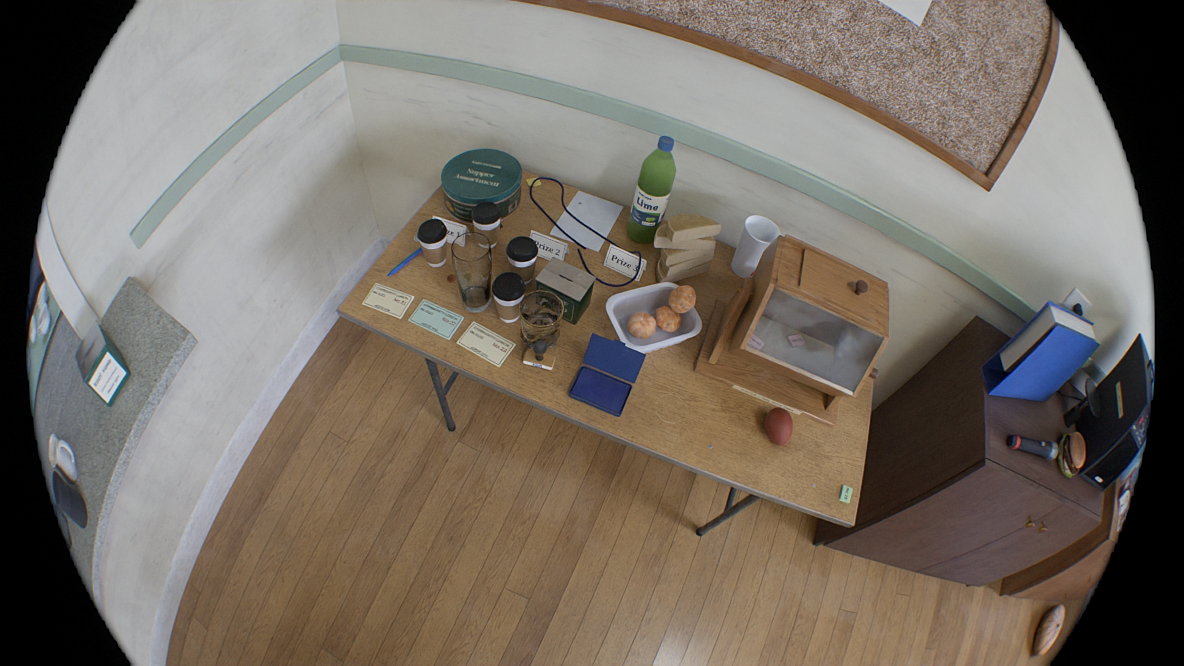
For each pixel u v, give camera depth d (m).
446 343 1.023
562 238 1.210
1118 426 0.645
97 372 0.553
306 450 1.525
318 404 1.622
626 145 1.187
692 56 0.933
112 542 0.756
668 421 0.988
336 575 1.321
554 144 1.265
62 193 0.423
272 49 0.945
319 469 1.499
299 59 1.064
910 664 1.280
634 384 1.023
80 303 0.601
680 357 1.070
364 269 1.876
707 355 1.061
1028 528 0.874
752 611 1.414
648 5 0.858
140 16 0.402
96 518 0.479
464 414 1.683
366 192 1.702
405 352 1.779
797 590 1.459
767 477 0.943
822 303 0.812
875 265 1.145
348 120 1.415
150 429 0.964
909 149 0.868
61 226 0.462
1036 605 1.340
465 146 1.379
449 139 1.377
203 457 1.237
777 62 0.845
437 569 1.393
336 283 1.746
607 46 0.984
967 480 0.889
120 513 0.820
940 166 0.855
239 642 1.096
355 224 1.720
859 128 0.894
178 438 1.099
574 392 0.987
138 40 0.463
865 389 1.081
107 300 0.716
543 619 1.352
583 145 1.235
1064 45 0.381
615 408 0.979
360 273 1.859
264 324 1.408
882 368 1.410
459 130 1.336
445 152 1.425
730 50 0.866
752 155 1.050
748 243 1.121
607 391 0.996
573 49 1.018
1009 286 0.961
